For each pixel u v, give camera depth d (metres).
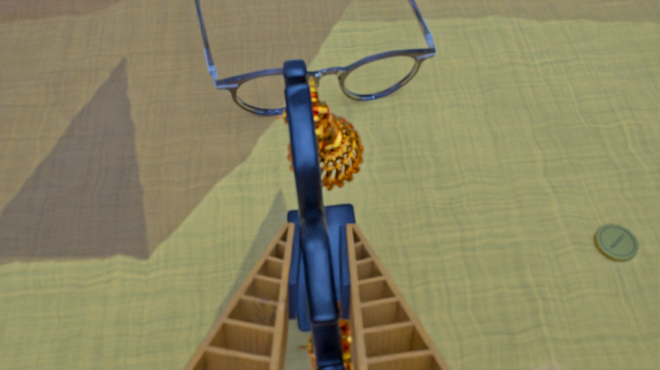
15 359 0.283
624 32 0.420
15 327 0.292
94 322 0.294
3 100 0.377
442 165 0.352
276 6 0.432
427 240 0.323
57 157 0.352
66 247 0.318
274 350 0.112
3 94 0.379
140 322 0.294
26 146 0.356
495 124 0.370
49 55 0.400
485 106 0.379
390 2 0.436
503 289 0.307
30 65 0.394
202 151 0.355
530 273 0.312
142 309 0.298
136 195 0.337
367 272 0.148
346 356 0.157
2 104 0.375
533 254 0.318
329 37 0.414
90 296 0.302
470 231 0.326
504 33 0.418
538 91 0.387
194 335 0.291
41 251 0.316
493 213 0.333
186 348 0.287
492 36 0.416
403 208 0.334
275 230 0.325
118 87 0.384
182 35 0.412
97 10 0.426
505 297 0.304
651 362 0.286
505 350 0.288
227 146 0.358
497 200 0.338
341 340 0.158
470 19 0.426
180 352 0.286
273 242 0.155
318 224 0.160
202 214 0.330
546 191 0.342
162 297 0.302
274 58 0.401
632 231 0.327
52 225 0.325
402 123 0.370
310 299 0.146
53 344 0.287
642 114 0.376
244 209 0.332
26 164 0.348
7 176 0.343
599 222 0.330
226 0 0.435
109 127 0.365
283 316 0.122
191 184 0.342
